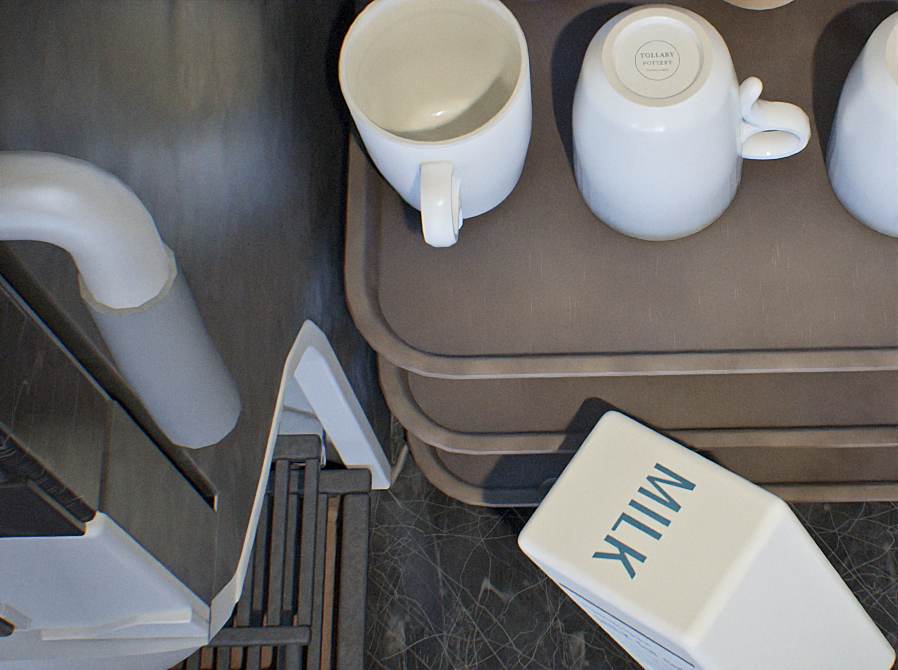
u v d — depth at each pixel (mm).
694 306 790
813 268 795
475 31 763
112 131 479
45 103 426
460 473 975
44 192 313
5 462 408
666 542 775
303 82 747
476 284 794
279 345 688
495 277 795
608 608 791
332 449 945
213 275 587
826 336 784
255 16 657
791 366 766
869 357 767
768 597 781
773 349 781
